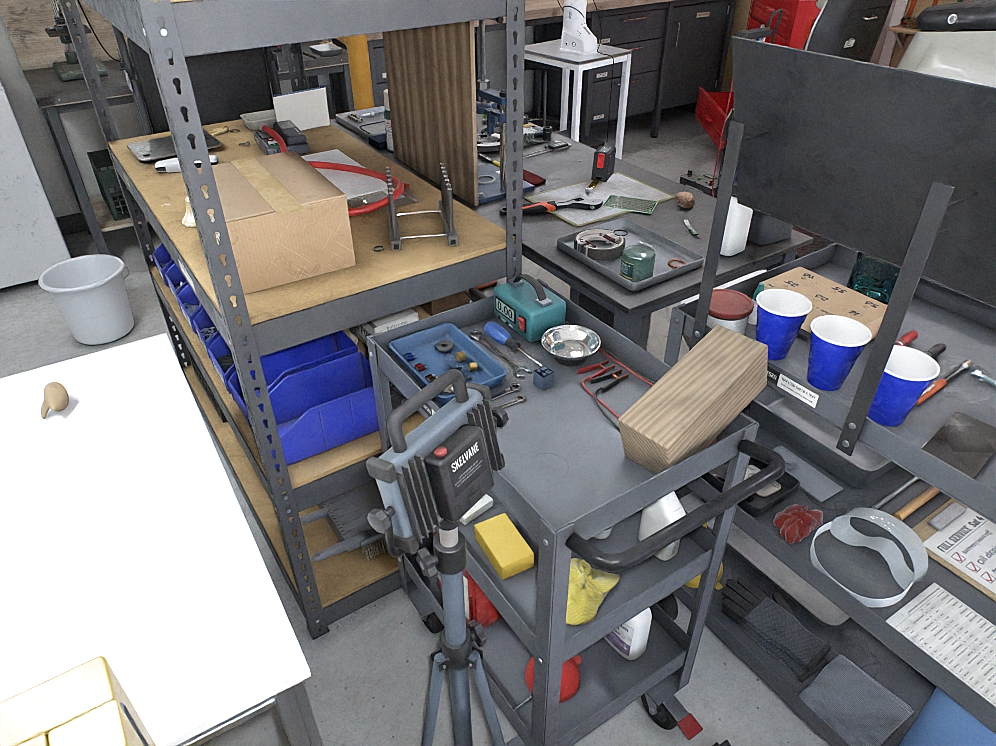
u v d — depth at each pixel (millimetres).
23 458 1153
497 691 1318
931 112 833
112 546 1000
